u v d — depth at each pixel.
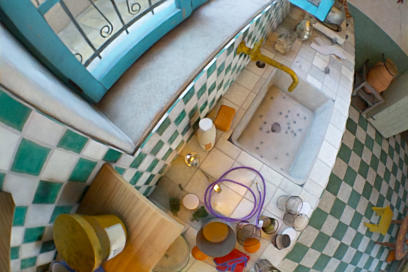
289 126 0.838
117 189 0.224
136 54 0.383
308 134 0.800
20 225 0.087
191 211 0.559
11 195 0.074
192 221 0.547
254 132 0.828
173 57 0.412
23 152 0.090
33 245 0.108
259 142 0.812
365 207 1.257
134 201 0.219
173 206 0.549
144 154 0.365
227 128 0.618
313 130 0.763
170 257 0.490
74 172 0.180
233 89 0.710
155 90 0.380
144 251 0.195
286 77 0.794
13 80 0.063
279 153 0.794
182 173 0.602
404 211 1.119
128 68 0.405
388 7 0.601
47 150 0.123
